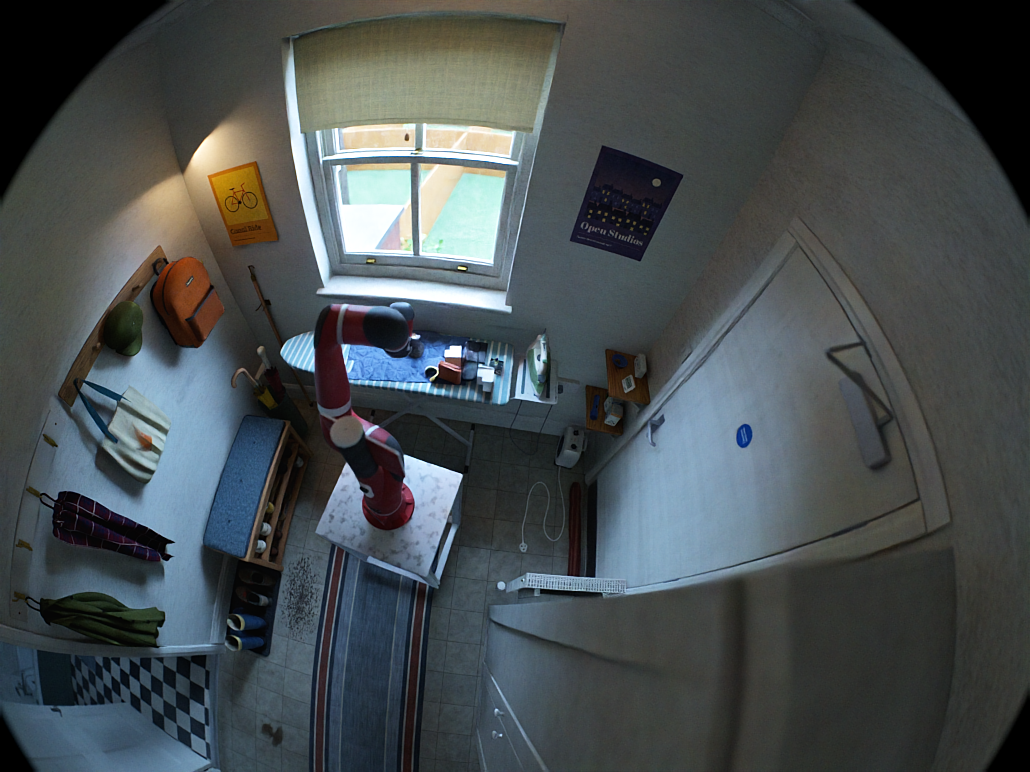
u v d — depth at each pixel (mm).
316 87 593
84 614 495
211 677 1458
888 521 403
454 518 1953
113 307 643
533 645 787
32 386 318
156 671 1315
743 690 183
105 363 687
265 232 1112
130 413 846
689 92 562
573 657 512
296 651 1699
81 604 499
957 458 249
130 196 486
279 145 754
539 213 1099
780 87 403
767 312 834
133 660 1267
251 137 681
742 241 921
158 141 448
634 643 327
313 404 2392
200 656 1496
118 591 782
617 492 1899
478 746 1416
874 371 465
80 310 479
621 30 418
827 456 606
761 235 815
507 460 2440
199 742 1192
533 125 806
